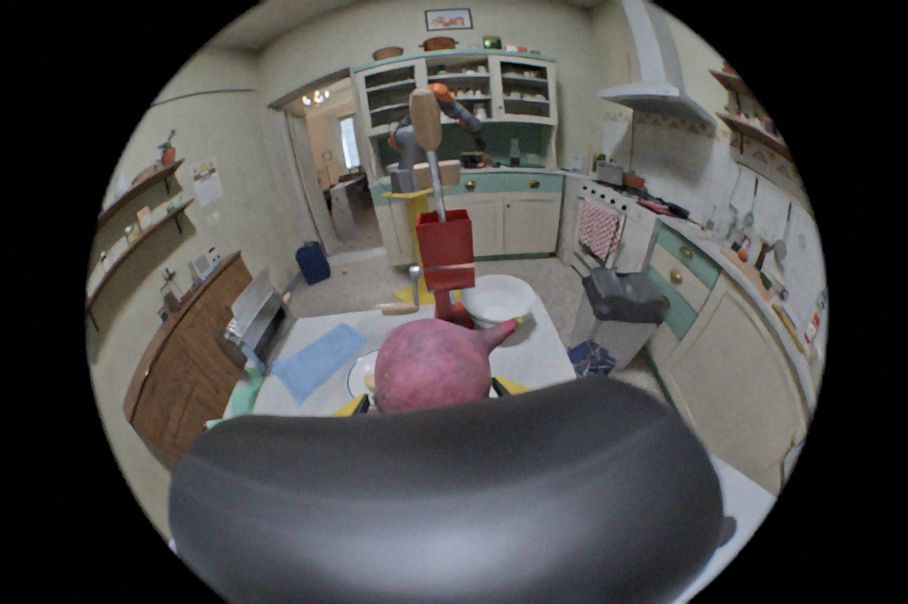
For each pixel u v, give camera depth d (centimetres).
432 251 33.5
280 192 181.6
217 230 107.3
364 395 12.5
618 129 132.0
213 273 87.8
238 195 123.7
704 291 62.8
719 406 48.8
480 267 213.1
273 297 44.7
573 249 192.1
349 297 196.9
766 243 30.1
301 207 216.1
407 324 13.1
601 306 88.7
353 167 489.5
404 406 10.4
